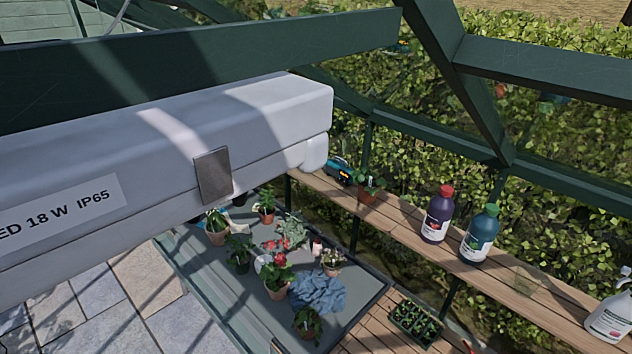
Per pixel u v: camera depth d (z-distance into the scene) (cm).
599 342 90.6
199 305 243.1
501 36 160.3
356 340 142.9
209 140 14.8
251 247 167.8
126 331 224.4
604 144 151.6
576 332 92.9
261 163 18.2
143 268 270.0
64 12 337.2
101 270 266.8
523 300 101.3
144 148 12.9
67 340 217.8
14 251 11.0
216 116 15.4
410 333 143.6
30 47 11.5
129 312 236.3
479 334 232.2
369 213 134.1
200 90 18.3
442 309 156.7
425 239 120.3
